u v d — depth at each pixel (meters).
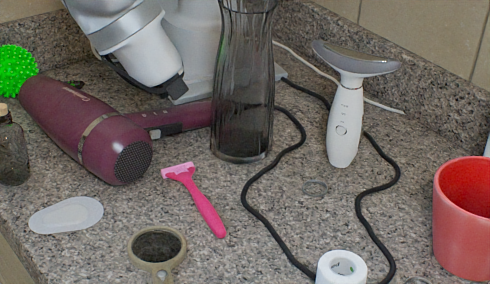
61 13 0.995
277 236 0.738
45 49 1.004
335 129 0.816
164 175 0.818
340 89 0.788
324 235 0.751
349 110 0.793
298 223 0.766
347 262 0.619
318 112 0.959
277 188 0.816
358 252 0.732
